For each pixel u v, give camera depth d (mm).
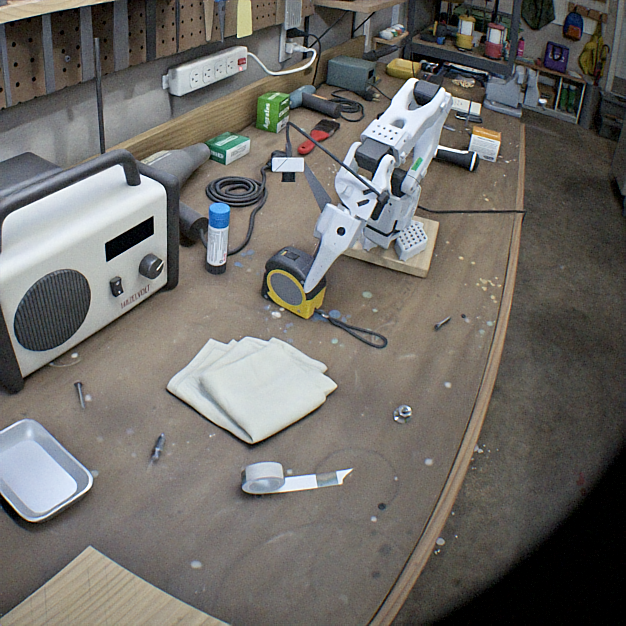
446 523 882
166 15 780
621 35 3280
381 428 390
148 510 329
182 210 690
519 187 804
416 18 2562
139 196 522
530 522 768
